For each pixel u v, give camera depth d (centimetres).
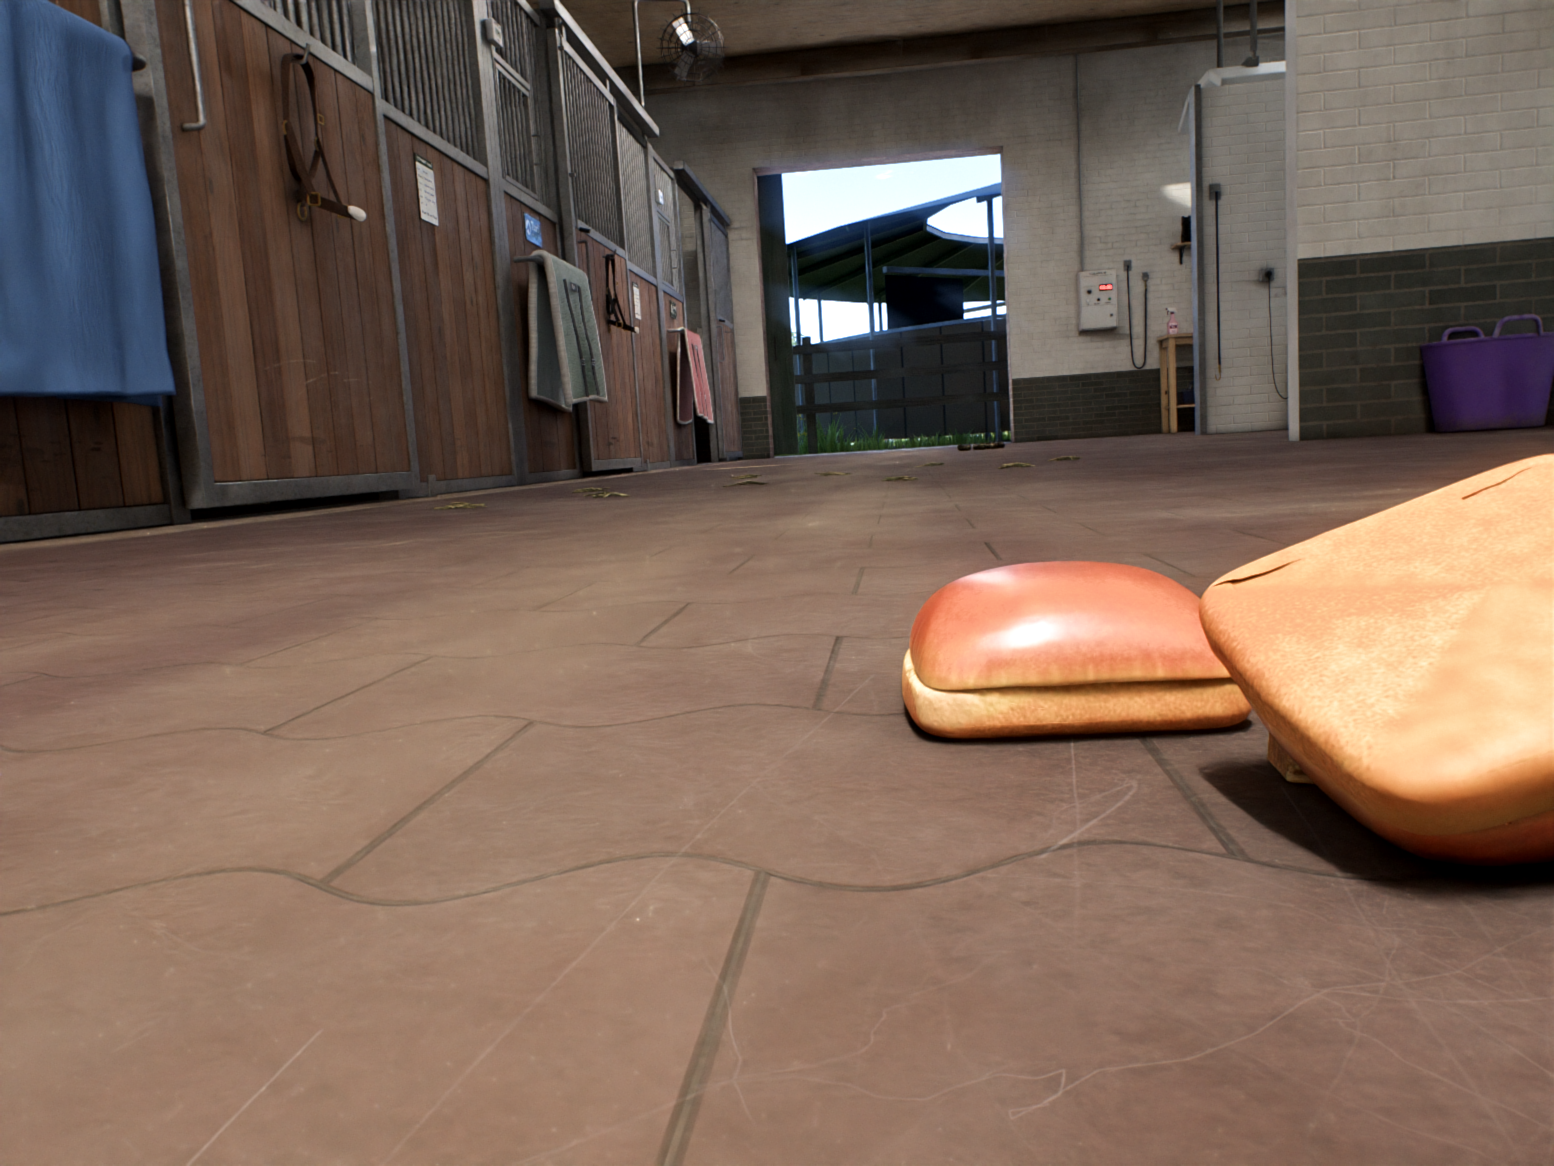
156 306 263.1
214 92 305.3
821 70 1125.6
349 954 24.0
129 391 254.4
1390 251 429.4
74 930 26.4
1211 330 824.5
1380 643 26.2
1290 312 442.5
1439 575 27.6
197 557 156.9
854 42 1113.9
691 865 27.8
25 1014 22.4
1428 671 24.9
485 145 521.9
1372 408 435.8
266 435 319.2
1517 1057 17.7
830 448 1593.4
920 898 24.9
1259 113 806.7
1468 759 22.6
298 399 337.3
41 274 229.5
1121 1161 15.7
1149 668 35.9
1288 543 89.9
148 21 278.9
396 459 399.1
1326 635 27.1
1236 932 22.4
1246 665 27.6
